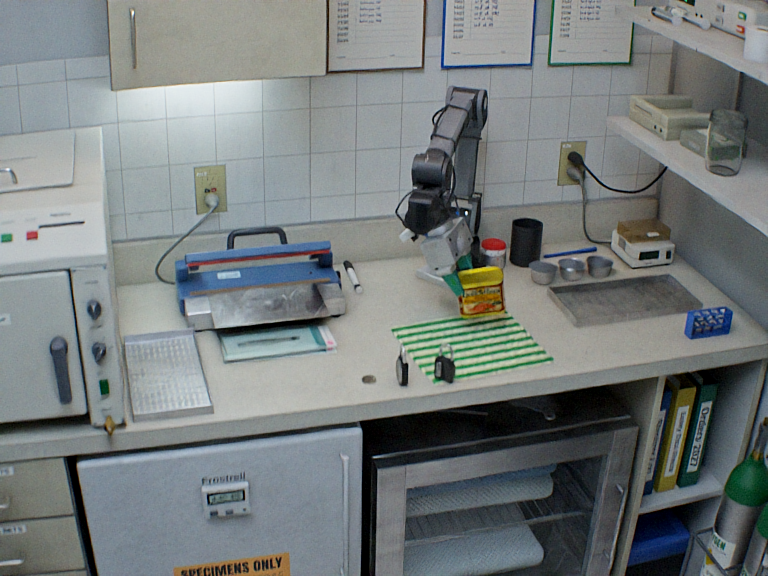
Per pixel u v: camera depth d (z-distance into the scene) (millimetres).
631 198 2569
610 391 2301
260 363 1976
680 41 1872
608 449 2137
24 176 1718
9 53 1977
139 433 1755
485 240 2393
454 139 2016
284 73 1840
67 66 2023
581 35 2306
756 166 1961
